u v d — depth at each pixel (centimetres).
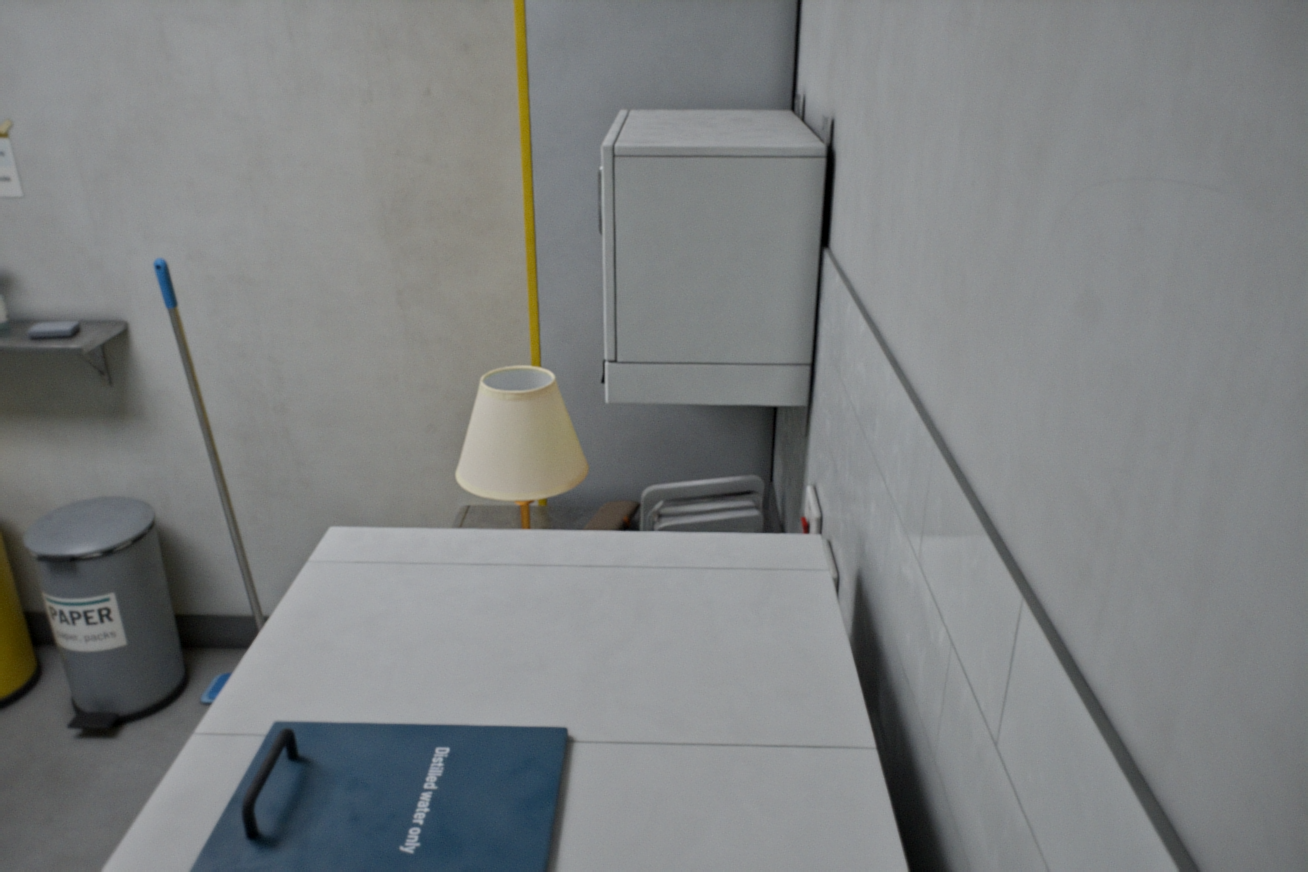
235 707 74.0
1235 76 34.0
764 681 76.9
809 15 146.9
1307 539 29.8
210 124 236.6
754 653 80.2
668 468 189.4
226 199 243.6
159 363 261.4
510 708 73.9
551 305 177.2
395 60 229.6
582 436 187.3
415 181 240.5
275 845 60.9
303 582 89.8
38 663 285.2
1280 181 31.4
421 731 70.4
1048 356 50.8
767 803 65.2
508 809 63.7
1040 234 52.1
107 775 248.4
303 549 282.9
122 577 252.5
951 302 68.8
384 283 250.9
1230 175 34.2
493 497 144.2
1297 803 30.1
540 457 144.0
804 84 151.7
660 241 124.7
